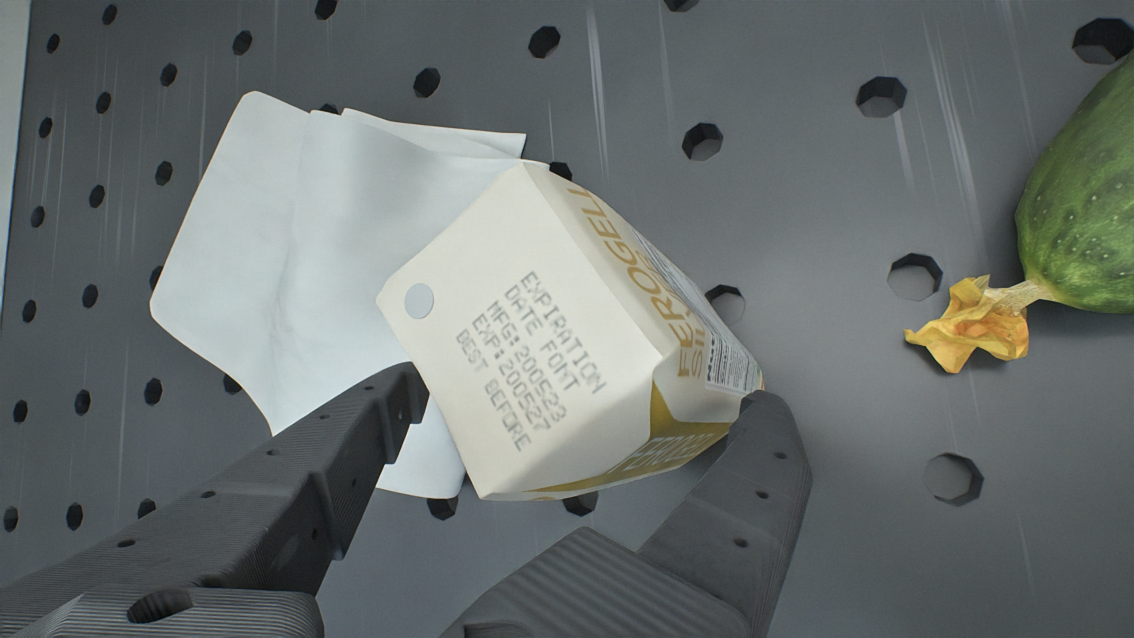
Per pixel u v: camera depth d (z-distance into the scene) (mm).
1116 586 134
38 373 301
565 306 83
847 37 173
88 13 330
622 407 79
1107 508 136
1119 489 136
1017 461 144
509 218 88
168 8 302
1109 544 135
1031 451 143
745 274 174
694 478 172
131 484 263
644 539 175
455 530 199
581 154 201
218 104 277
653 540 70
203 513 73
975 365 150
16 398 305
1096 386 140
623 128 196
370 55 244
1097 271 117
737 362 122
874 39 170
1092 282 119
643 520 176
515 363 84
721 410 112
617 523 179
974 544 145
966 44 161
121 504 263
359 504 94
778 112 177
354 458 91
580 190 95
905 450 153
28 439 296
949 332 142
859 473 156
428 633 197
